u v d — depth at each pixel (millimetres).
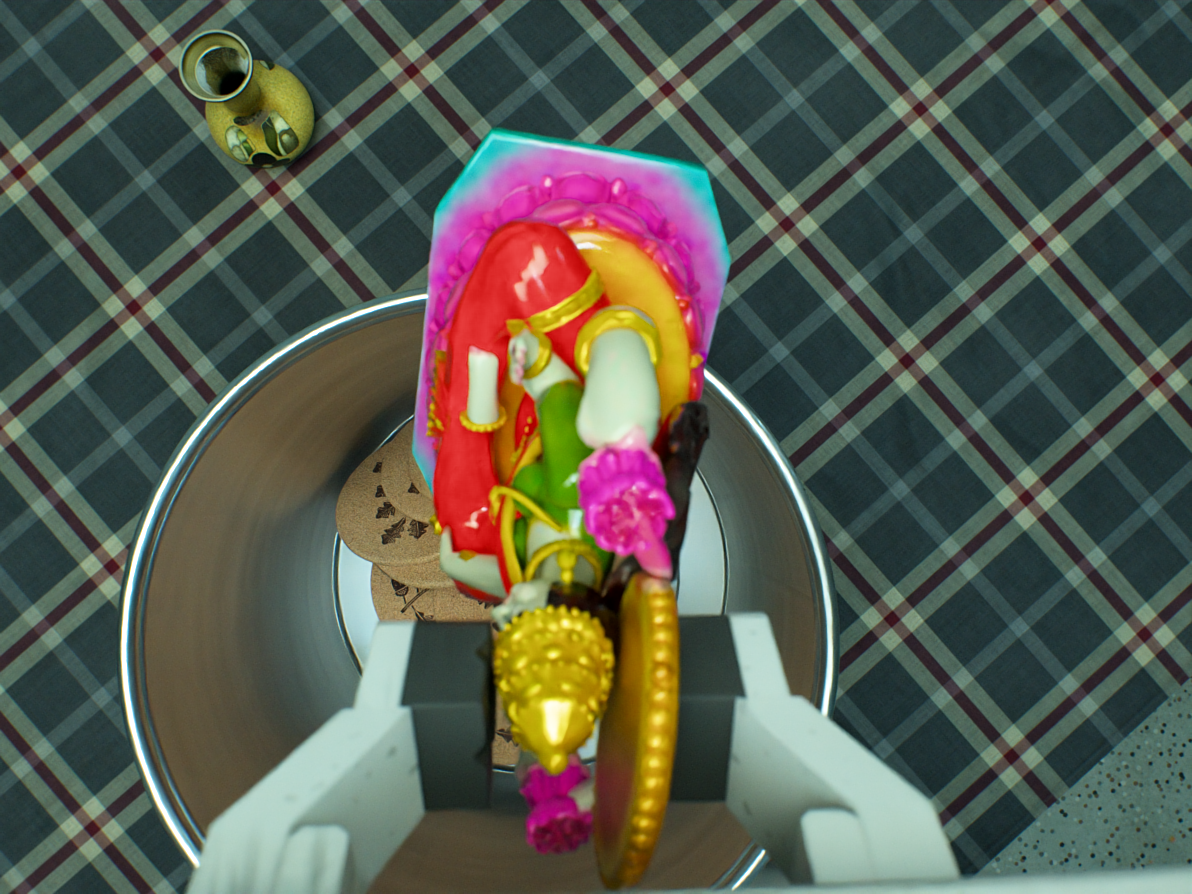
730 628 124
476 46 636
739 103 638
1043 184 640
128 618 337
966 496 632
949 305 636
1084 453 635
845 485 631
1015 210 639
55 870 614
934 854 94
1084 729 629
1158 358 638
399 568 514
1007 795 626
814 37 641
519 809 539
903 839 96
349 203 631
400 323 382
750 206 636
